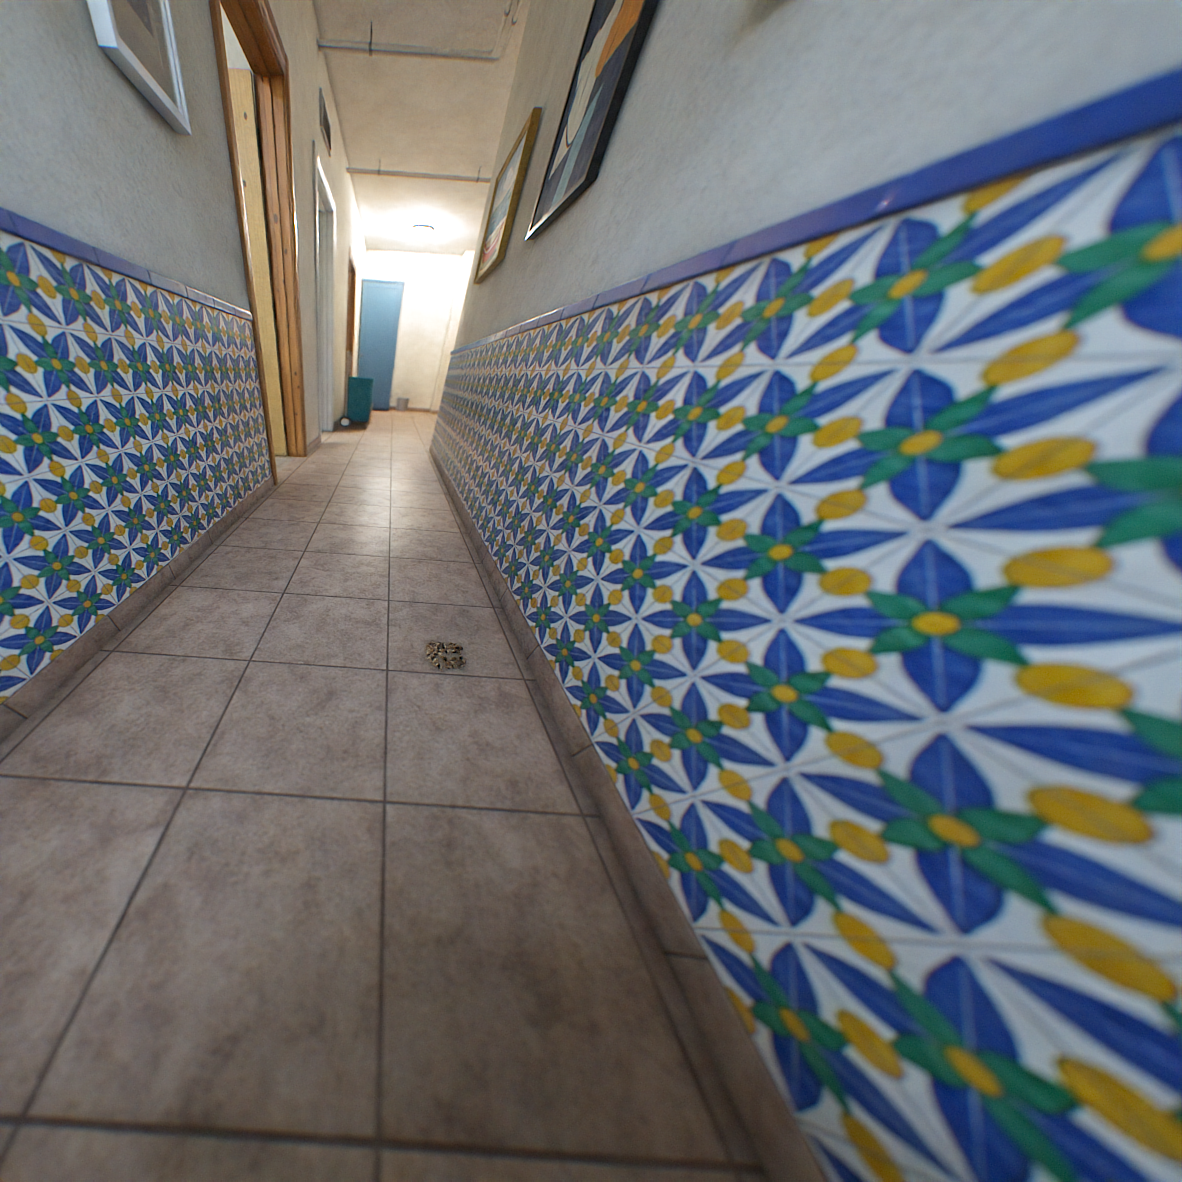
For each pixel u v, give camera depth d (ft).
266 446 6.160
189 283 3.424
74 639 2.533
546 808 1.956
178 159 3.054
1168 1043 0.592
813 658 1.114
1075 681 0.705
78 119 2.127
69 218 2.145
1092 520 0.707
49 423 2.149
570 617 2.448
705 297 1.672
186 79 3.033
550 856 1.758
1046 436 0.767
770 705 1.214
